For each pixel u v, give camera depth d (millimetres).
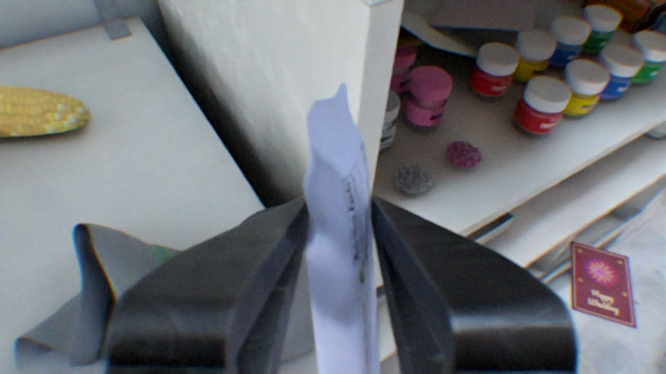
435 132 515
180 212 349
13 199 350
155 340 70
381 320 641
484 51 530
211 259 90
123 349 70
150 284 78
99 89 439
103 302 256
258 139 389
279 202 411
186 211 349
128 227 338
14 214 341
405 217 119
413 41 483
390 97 455
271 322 112
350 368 133
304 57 246
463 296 75
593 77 506
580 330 855
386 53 201
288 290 119
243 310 78
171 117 417
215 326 70
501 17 608
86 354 239
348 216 115
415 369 103
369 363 137
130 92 438
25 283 305
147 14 534
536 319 70
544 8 711
